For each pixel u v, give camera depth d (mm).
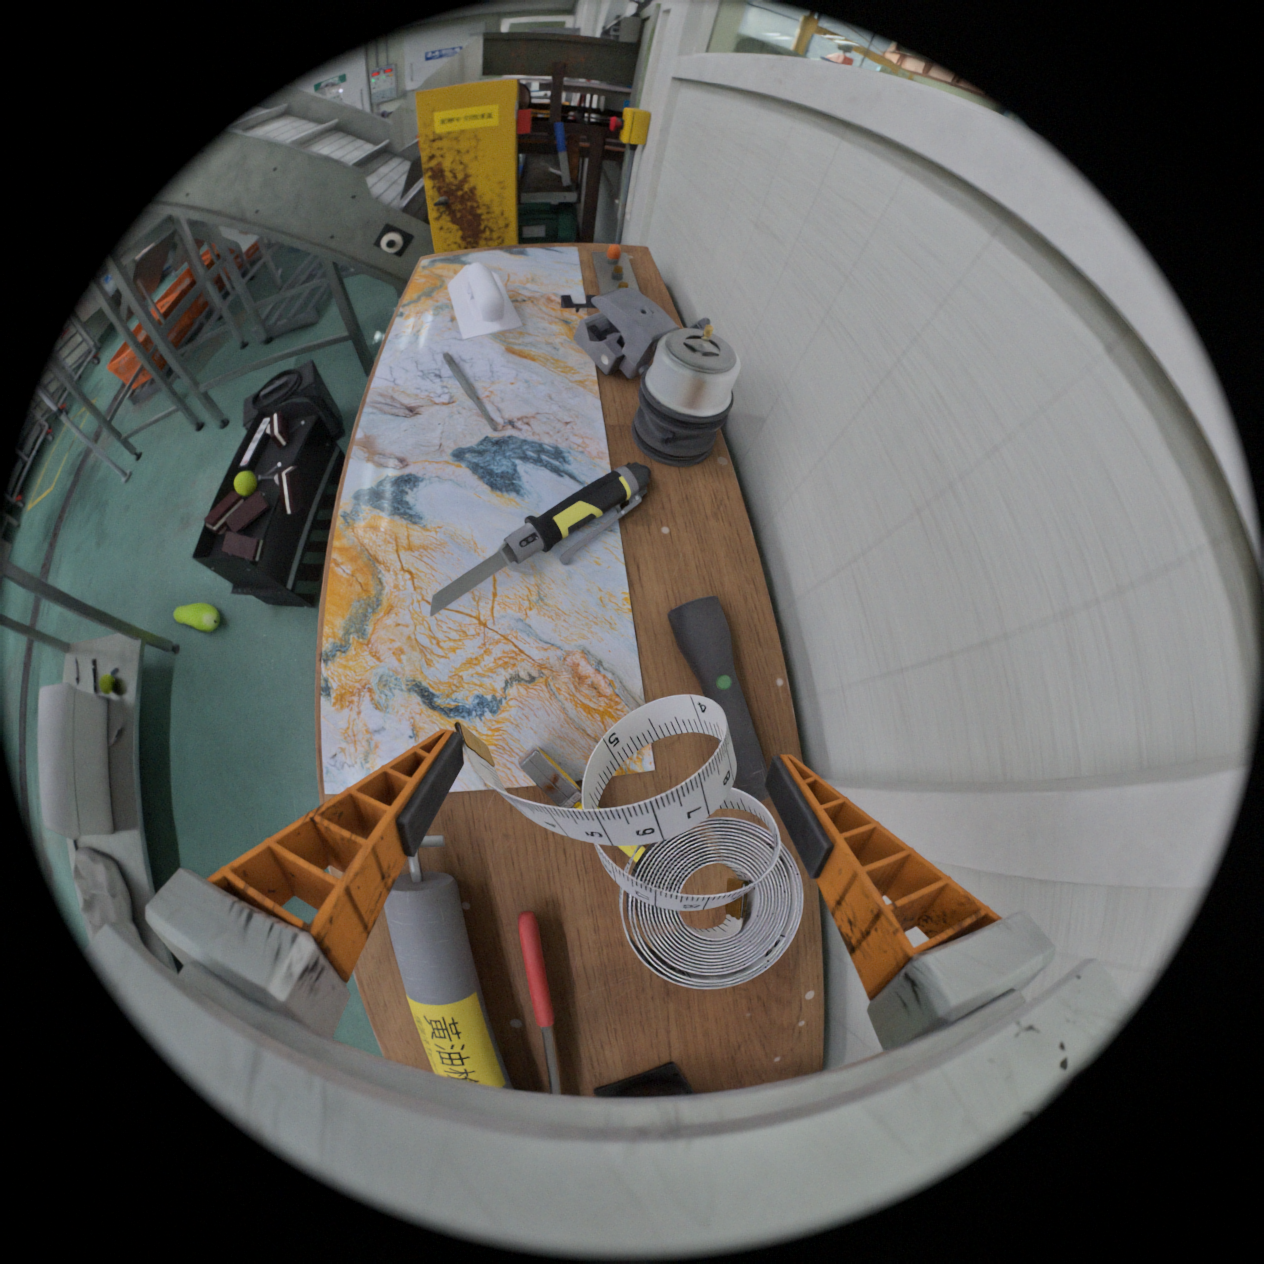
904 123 91
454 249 780
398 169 774
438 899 221
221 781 850
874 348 237
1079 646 128
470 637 323
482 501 360
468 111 400
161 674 886
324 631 305
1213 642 51
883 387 241
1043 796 130
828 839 65
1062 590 137
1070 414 111
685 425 348
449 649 318
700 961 71
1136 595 93
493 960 250
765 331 376
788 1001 262
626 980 258
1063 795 118
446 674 312
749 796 82
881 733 292
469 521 353
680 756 321
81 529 906
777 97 168
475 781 291
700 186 410
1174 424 54
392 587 325
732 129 277
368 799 60
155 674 879
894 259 183
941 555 222
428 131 422
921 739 248
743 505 401
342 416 1282
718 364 297
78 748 462
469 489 362
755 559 384
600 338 396
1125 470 88
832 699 360
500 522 356
